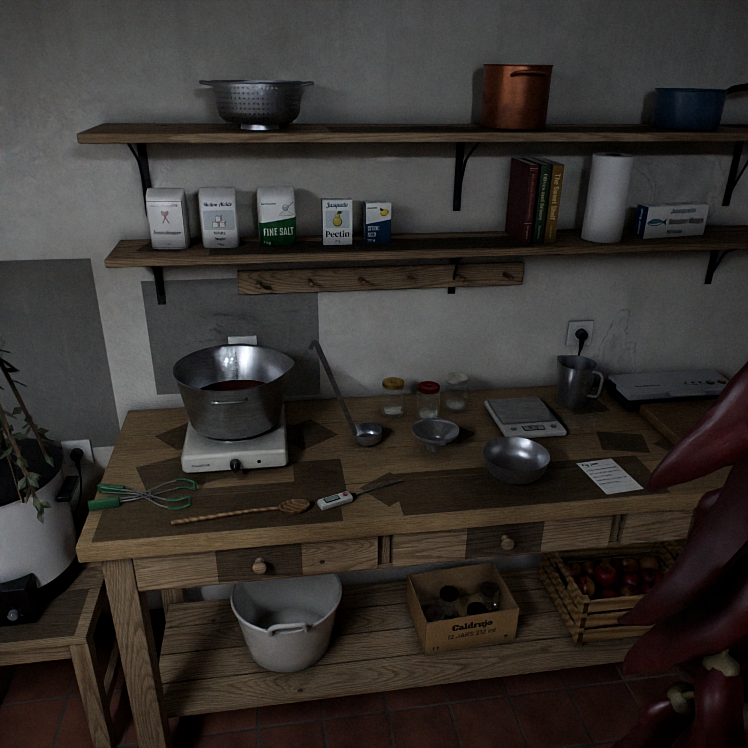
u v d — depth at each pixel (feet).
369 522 5.144
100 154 5.746
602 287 7.022
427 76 5.889
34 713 6.872
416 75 5.872
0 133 5.563
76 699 7.028
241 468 5.676
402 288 6.616
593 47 6.002
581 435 6.383
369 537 5.307
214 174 5.957
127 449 6.050
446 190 6.338
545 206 5.993
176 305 6.401
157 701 5.743
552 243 6.139
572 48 5.978
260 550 5.195
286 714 6.898
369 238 6.004
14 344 6.318
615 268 6.953
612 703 7.067
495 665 6.683
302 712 6.922
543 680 7.320
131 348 6.511
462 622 6.713
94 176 5.812
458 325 6.949
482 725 6.812
